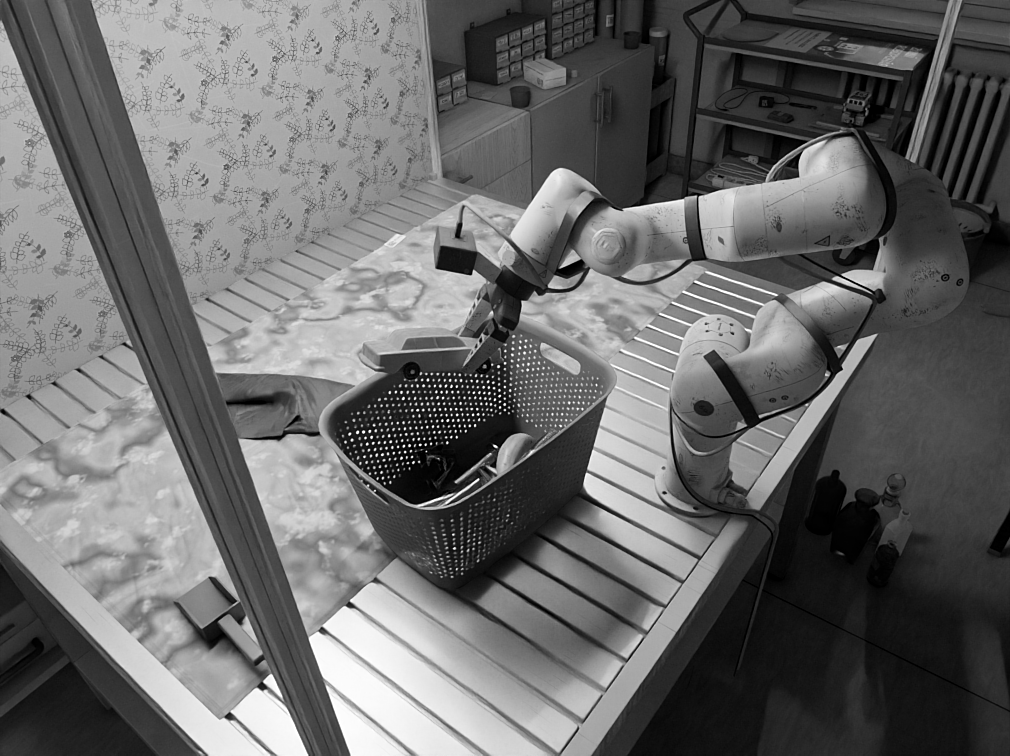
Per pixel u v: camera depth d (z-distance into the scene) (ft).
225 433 1.063
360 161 6.427
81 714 6.172
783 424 4.453
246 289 5.782
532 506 3.657
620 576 3.668
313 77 5.745
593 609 3.531
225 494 1.104
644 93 11.306
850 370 4.833
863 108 10.241
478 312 3.439
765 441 4.349
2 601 5.851
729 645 6.507
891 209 2.766
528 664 3.325
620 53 10.802
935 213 2.819
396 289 5.708
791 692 6.156
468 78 10.078
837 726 5.922
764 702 6.100
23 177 4.391
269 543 1.218
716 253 3.046
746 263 11.322
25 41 0.730
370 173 6.567
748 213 2.783
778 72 11.821
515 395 4.313
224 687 3.273
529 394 4.244
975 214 10.348
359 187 6.526
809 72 11.991
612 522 3.928
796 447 4.318
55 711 6.195
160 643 3.447
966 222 10.442
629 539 3.839
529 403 4.270
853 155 2.770
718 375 3.138
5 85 4.141
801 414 4.516
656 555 3.757
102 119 0.788
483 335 3.187
